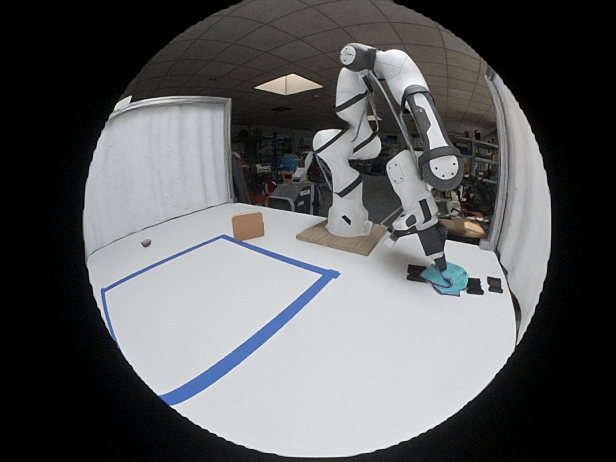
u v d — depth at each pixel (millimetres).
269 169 5473
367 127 647
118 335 202
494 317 301
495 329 265
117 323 239
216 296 444
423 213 455
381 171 12185
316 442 133
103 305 252
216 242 751
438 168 352
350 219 751
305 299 454
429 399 178
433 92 3300
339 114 634
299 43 1934
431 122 351
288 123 9341
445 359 250
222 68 2359
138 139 734
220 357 277
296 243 751
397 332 341
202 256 636
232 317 382
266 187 3838
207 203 1300
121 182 711
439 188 379
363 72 482
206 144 1179
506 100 326
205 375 230
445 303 397
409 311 394
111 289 349
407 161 458
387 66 403
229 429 131
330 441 135
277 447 113
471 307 361
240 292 469
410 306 409
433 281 477
